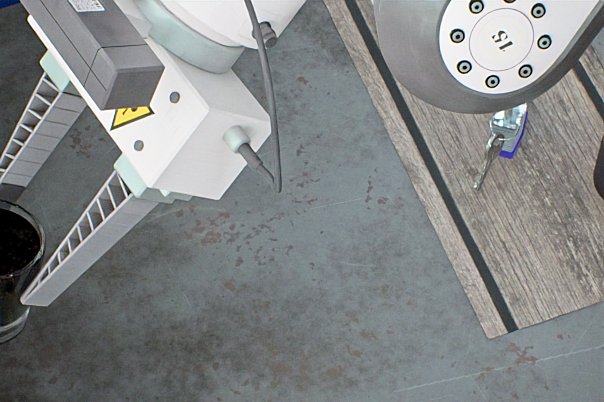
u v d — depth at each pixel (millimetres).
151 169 812
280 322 1120
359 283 1137
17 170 908
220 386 1093
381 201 1174
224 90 828
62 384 1095
